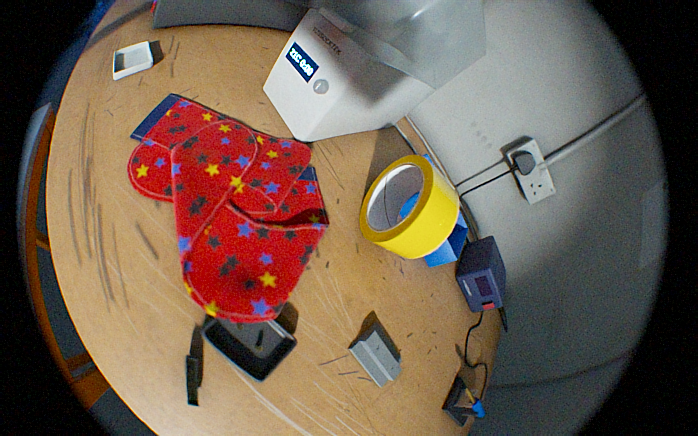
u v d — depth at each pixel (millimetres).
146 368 62
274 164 185
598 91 125
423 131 517
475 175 474
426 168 179
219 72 195
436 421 176
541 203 367
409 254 197
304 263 166
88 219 68
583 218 277
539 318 436
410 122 486
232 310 115
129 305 76
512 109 336
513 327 522
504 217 457
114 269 77
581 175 256
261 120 210
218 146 159
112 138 93
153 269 100
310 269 180
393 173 232
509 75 298
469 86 381
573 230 309
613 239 194
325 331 163
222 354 98
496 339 393
